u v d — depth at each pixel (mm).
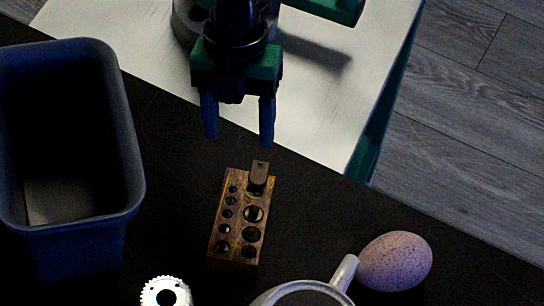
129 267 1075
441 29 2332
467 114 2198
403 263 1044
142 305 1038
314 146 1383
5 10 2249
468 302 1087
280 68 972
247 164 1163
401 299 1082
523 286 1104
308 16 1517
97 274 1067
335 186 1156
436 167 2111
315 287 990
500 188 2095
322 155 1376
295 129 1396
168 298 1059
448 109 2201
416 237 1063
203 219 1117
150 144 1167
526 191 2097
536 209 2073
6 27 1246
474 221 2044
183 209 1122
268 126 998
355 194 1153
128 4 1499
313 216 1131
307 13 1520
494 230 2036
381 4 1544
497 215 2057
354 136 1399
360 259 1060
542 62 2302
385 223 1134
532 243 2026
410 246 1050
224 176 1122
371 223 1133
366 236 1123
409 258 1045
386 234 1068
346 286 1041
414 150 2131
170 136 1175
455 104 2210
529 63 2297
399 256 1045
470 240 1132
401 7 1544
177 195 1131
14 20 1253
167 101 1204
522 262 1121
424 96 2215
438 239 1129
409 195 2065
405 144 2137
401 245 1049
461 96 2225
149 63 1439
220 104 1409
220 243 1067
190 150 1167
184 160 1158
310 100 1427
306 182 1156
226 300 1064
